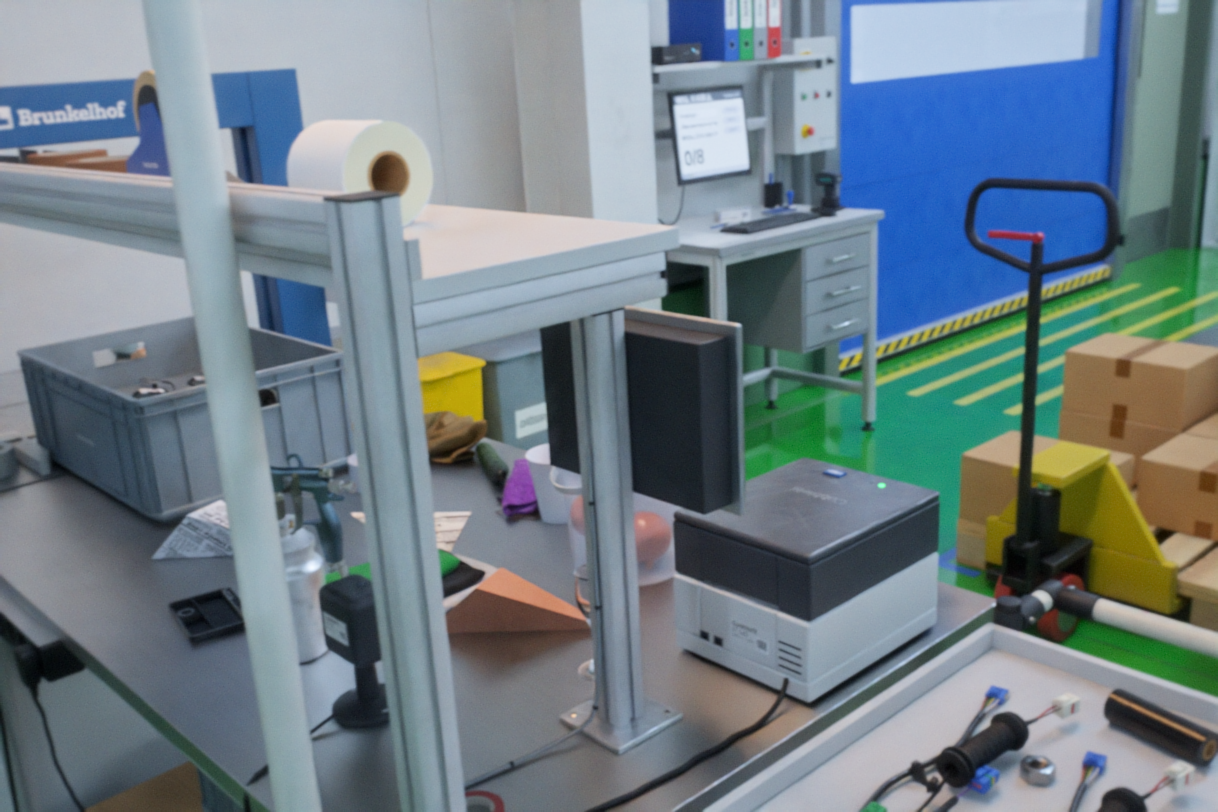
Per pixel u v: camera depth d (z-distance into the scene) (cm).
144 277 354.1
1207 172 828.2
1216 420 375.8
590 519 125.4
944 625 151.4
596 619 128.8
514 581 157.8
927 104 588.1
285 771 106.0
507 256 93.8
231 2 356.2
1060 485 302.9
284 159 277.2
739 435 118.6
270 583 100.9
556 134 425.3
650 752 128.1
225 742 135.1
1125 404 379.4
